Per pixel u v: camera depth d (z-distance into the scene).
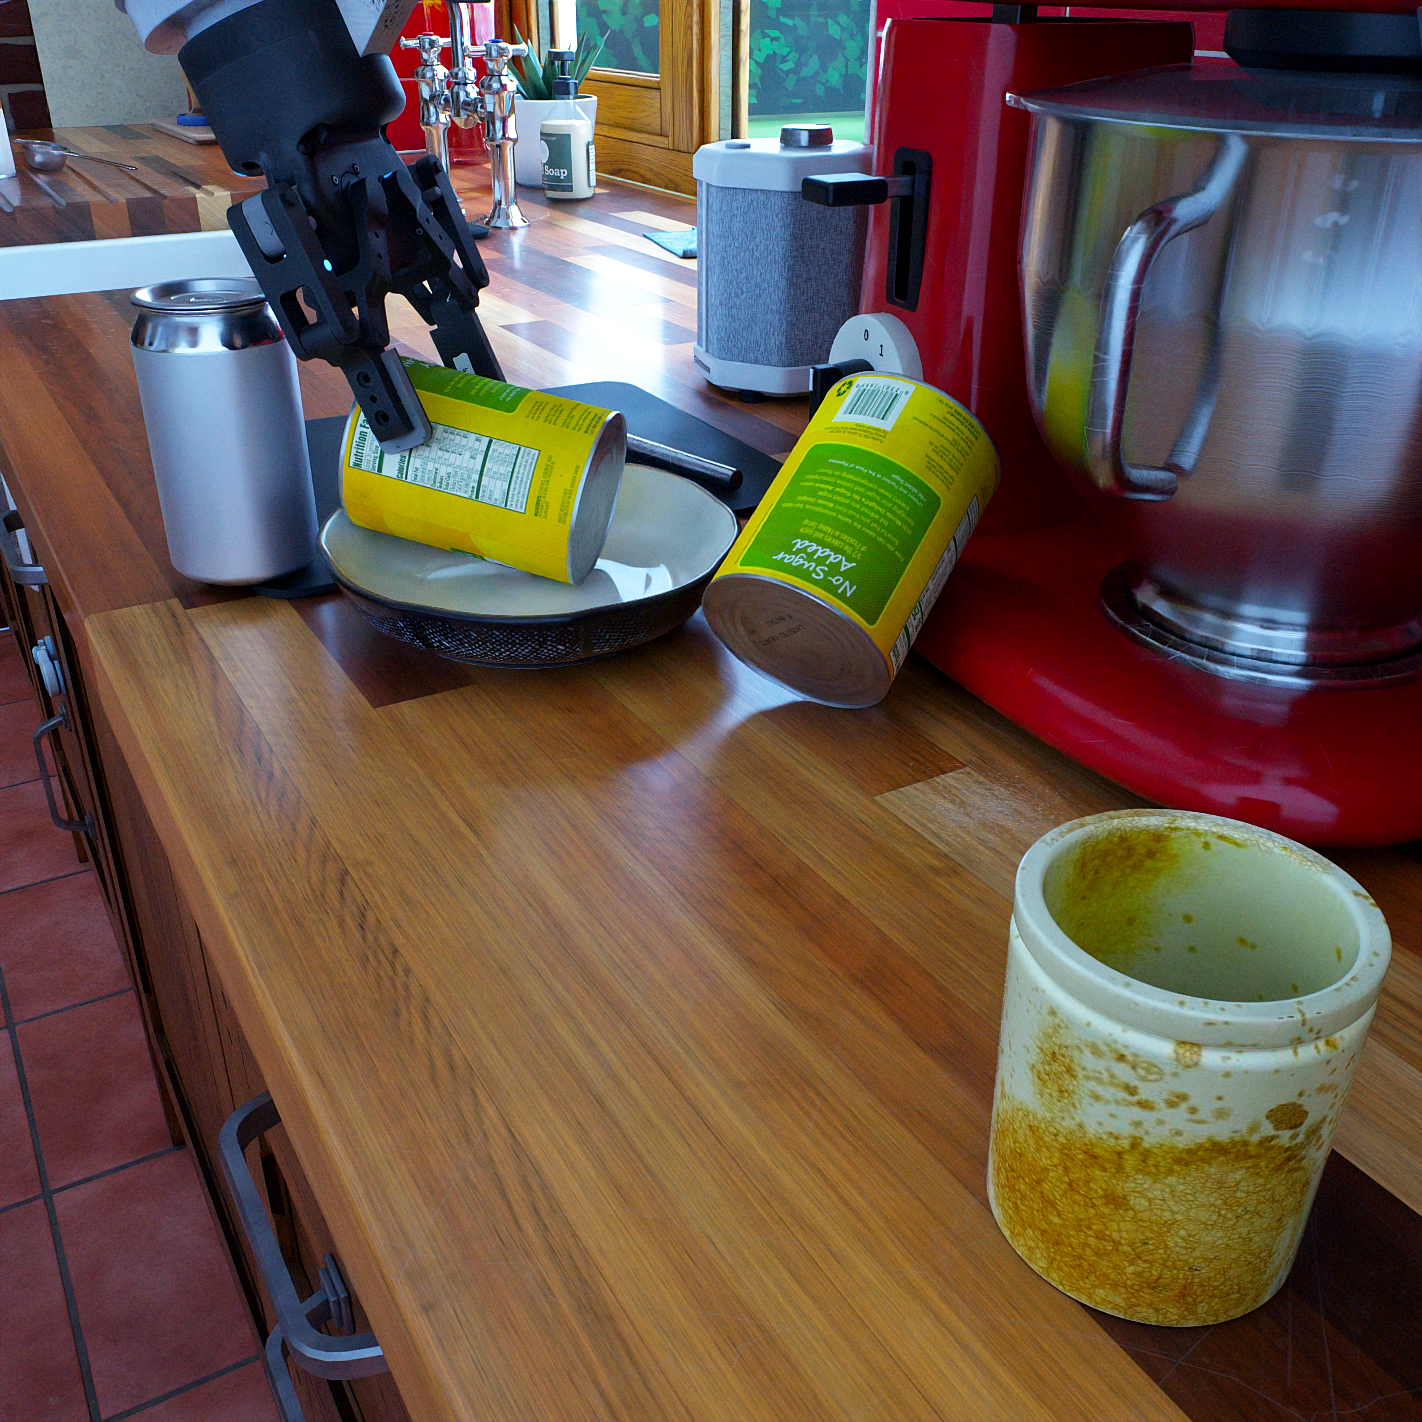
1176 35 0.565
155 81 2.535
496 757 0.503
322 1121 0.345
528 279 1.279
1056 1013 0.272
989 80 0.547
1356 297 0.378
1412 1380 0.281
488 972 0.395
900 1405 0.276
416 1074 0.358
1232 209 0.385
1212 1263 0.281
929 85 0.572
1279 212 0.378
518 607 0.591
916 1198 0.323
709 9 1.636
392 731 0.520
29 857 2.073
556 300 1.198
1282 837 0.303
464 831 0.459
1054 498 0.617
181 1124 1.355
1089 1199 0.283
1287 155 0.372
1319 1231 0.314
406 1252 0.309
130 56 2.500
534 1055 0.365
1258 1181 0.271
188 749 0.507
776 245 0.864
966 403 0.598
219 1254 1.435
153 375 0.580
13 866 2.052
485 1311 0.295
